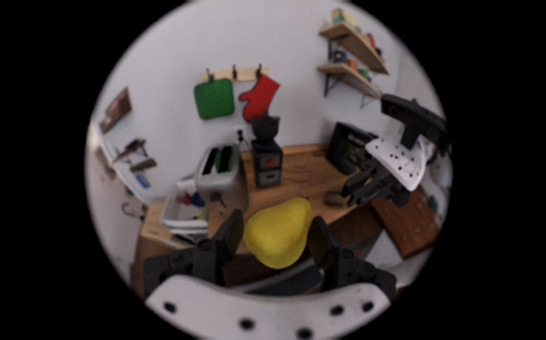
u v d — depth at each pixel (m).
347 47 0.221
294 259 0.061
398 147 0.068
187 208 0.521
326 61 0.336
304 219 0.089
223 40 0.197
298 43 0.261
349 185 0.090
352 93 0.495
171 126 0.377
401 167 0.054
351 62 0.243
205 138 0.499
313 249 0.064
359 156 0.116
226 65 0.293
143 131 0.298
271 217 0.079
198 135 0.473
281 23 0.167
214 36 0.166
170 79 0.226
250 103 0.417
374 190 0.075
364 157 0.108
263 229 0.070
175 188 0.516
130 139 0.261
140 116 0.239
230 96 0.374
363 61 0.273
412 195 0.389
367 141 0.365
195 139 0.480
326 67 0.307
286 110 0.522
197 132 0.460
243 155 0.605
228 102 0.390
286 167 0.586
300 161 0.634
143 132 0.301
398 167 0.059
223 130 0.505
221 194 0.248
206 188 0.241
